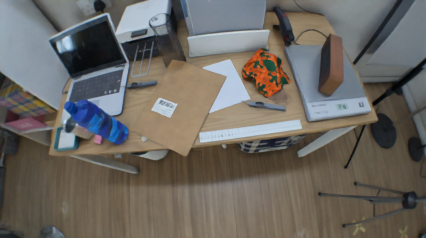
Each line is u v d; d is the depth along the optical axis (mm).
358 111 488
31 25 449
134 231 1045
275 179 1147
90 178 1203
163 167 1222
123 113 567
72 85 629
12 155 1312
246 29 556
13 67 391
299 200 1077
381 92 1353
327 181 1107
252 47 614
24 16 400
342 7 697
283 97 554
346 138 1215
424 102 1061
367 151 1157
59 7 522
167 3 561
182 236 1031
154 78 615
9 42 354
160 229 1052
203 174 1190
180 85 589
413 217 871
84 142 534
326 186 1094
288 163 1182
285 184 1128
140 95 591
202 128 530
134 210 1105
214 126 531
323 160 1168
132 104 579
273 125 518
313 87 525
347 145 1193
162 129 532
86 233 1024
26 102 544
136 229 1051
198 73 603
